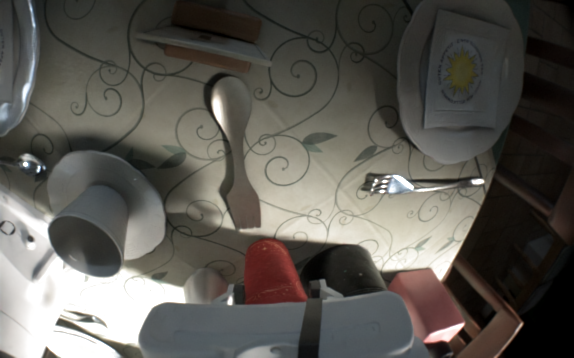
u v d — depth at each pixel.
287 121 0.288
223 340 0.175
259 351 0.152
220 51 0.154
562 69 1.083
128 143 0.285
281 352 0.151
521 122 0.392
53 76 0.252
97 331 0.417
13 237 0.272
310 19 0.253
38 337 0.219
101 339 0.429
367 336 0.161
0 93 0.239
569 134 1.281
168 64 0.260
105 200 0.263
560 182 1.454
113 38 0.246
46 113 0.265
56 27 0.234
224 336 0.179
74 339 0.421
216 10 0.218
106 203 0.260
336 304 0.202
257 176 0.309
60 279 0.296
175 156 0.294
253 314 0.201
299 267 0.366
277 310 0.204
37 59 0.224
